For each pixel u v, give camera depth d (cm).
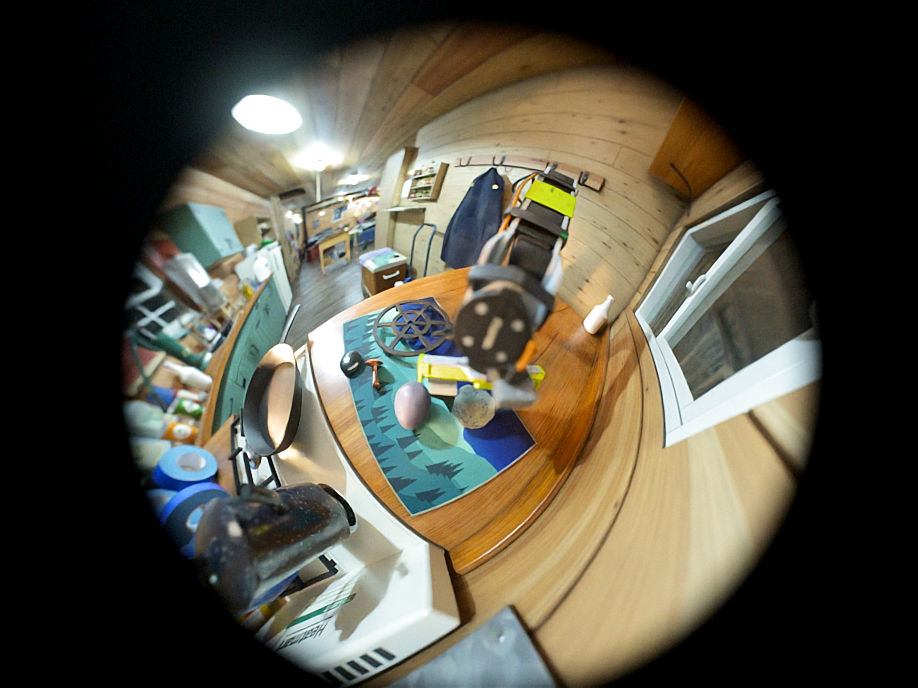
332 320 33.4
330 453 18.3
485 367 13.9
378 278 118.2
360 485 16.7
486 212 58.7
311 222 202.5
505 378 14.2
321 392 23.4
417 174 52.9
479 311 11.8
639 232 16.4
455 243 86.2
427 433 25.9
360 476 18.9
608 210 21.0
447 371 22.7
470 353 13.6
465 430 27.7
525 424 31.2
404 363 32.0
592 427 25.0
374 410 25.4
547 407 34.5
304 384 22.7
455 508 19.4
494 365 13.6
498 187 42.7
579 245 46.9
